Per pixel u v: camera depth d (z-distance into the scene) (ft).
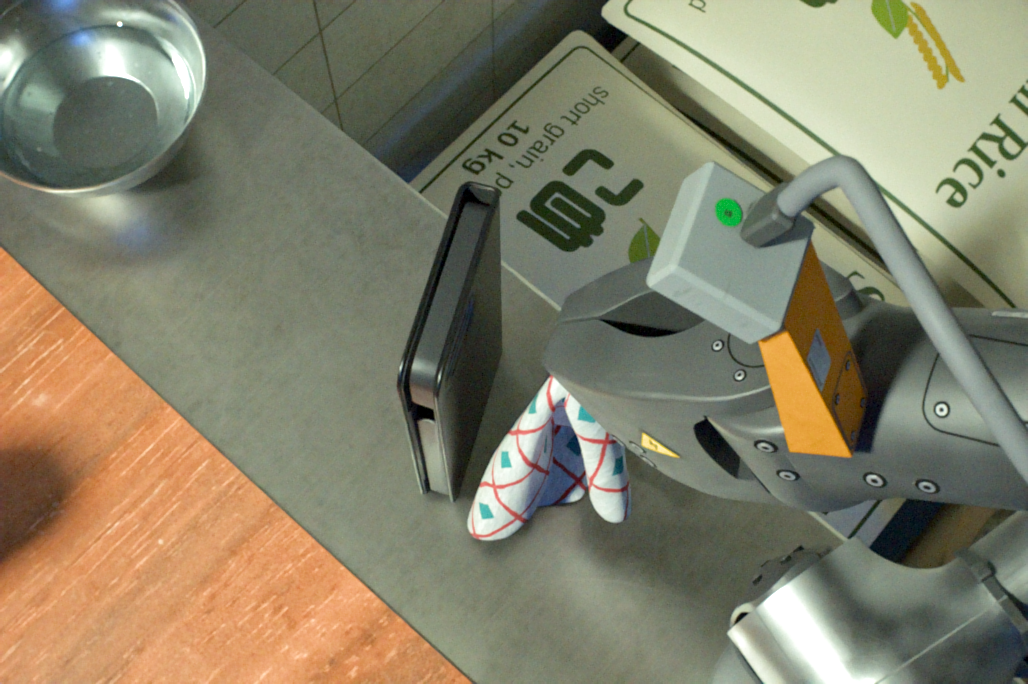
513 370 2.203
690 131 4.048
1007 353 1.326
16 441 2.147
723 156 4.010
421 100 4.170
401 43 3.816
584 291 1.696
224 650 2.025
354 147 2.357
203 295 2.251
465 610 2.058
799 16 4.099
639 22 4.204
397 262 2.274
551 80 4.142
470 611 2.057
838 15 4.084
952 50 4.047
